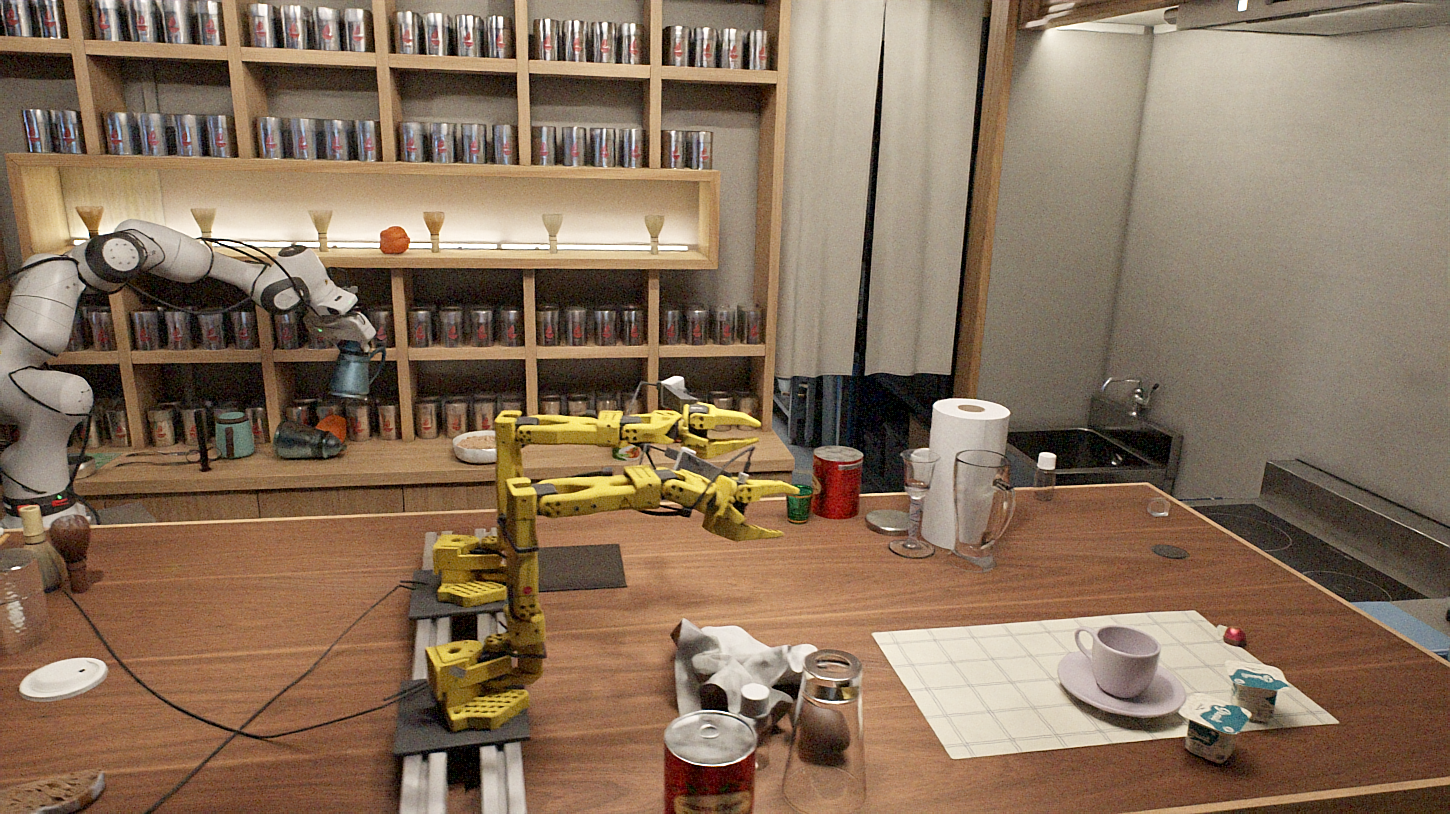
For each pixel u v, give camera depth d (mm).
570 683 1190
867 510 1765
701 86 2841
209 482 2451
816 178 2897
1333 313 2302
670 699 1164
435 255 2631
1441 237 2020
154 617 1312
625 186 2826
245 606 1349
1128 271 3105
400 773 1017
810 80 2811
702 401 2921
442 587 1284
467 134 2575
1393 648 1339
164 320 2641
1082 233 3089
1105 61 2940
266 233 2680
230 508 2496
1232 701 1172
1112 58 2942
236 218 2655
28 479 1898
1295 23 2059
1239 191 2602
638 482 1038
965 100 2907
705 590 1440
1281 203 2455
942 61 2881
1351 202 2243
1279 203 2462
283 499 2515
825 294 3007
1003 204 3011
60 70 2523
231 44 2401
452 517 1672
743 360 3108
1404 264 2109
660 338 2846
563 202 2806
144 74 2555
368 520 1648
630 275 2961
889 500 1816
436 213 2643
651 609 1378
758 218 2948
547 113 2782
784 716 1138
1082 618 1392
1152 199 2974
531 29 2711
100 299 2698
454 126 2578
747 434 2938
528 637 1037
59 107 2546
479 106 2743
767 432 2964
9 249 2620
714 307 2919
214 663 1207
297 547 1537
